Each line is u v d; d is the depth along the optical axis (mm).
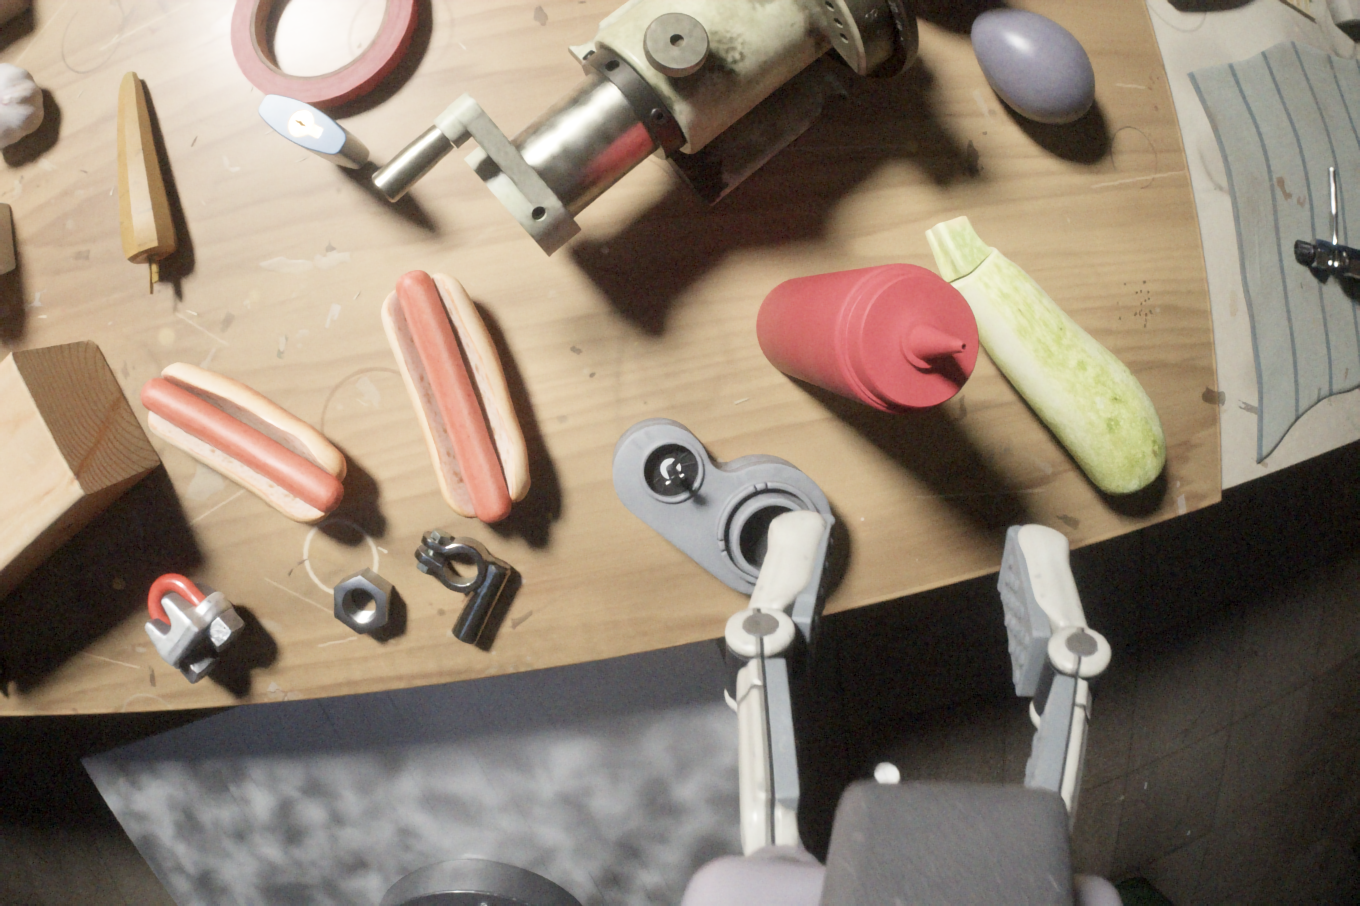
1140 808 1343
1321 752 1333
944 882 58
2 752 1370
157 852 651
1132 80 407
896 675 1300
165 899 1406
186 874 653
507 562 454
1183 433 437
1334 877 1402
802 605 143
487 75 418
